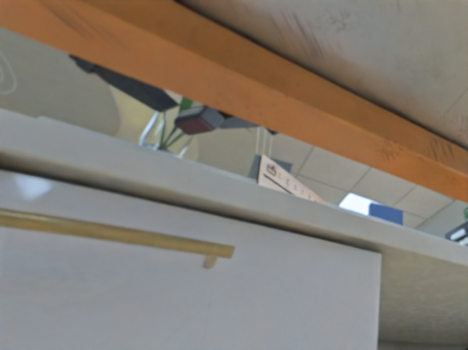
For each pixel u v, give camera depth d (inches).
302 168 121.11
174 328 8.36
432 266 16.08
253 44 5.82
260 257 10.45
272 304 10.03
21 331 7.03
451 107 7.49
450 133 8.25
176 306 8.57
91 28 4.64
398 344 39.25
